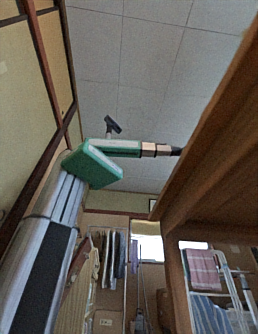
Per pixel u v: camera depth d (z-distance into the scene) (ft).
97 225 9.345
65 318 3.636
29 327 1.888
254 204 1.569
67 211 2.928
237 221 1.901
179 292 1.362
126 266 8.201
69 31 5.035
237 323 5.814
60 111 5.247
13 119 3.052
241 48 0.651
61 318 3.628
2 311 1.773
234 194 1.438
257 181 1.278
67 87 5.669
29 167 3.754
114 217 10.811
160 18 4.753
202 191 1.019
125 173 10.561
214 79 5.991
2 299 1.826
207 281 5.431
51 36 4.200
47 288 2.186
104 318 6.533
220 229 1.879
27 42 3.250
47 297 2.146
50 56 4.246
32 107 3.638
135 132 7.938
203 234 1.812
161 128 7.716
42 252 2.305
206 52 5.362
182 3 4.509
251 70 0.677
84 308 3.786
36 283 2.109
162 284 8.700
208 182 0.964
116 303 7.943
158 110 6.995
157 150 3.451
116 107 6.937
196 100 6.614
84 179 3.459
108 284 8.069
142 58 5.527
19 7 3.070
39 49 3.598
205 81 6.050
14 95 3.017
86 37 5.135
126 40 5.164
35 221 2.429
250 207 1.620
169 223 1.548
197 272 5.532
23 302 1.933
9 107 2.917
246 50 0.627
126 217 10.921
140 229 10.558
